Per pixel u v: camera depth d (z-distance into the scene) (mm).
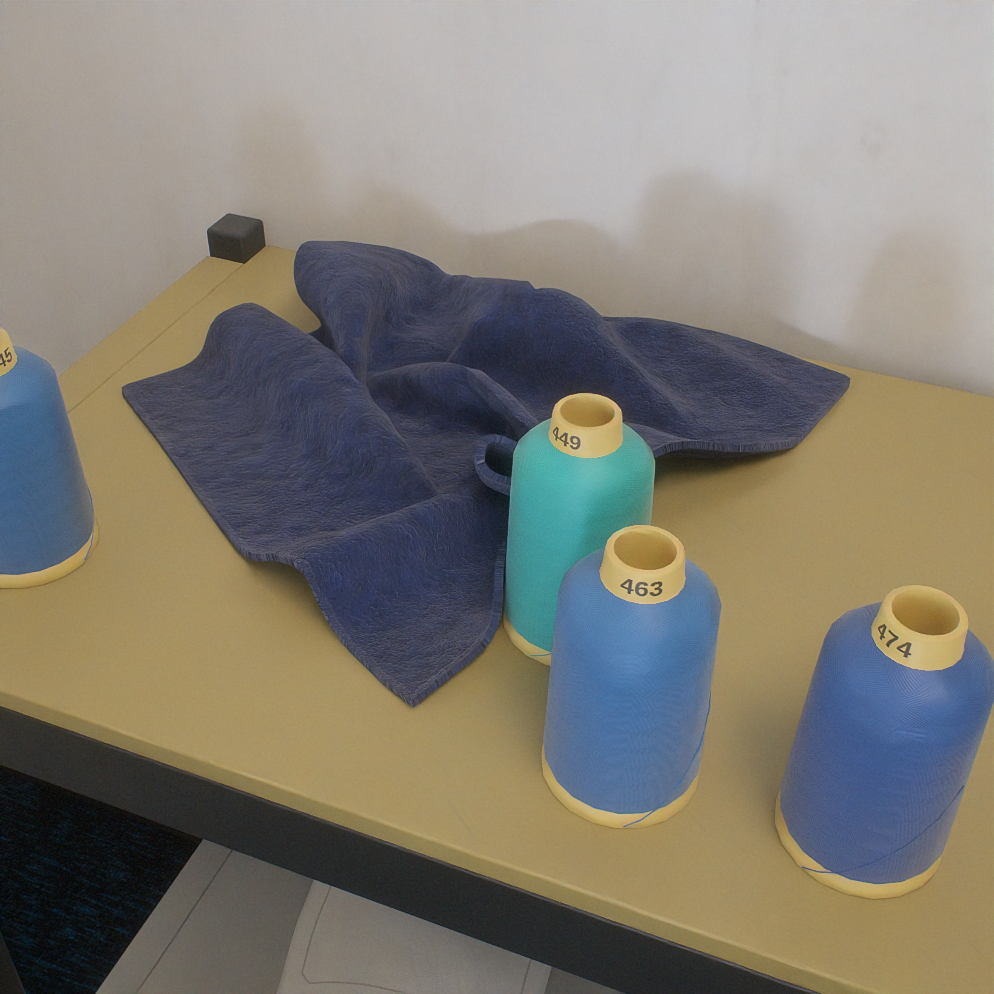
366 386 685
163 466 641
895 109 657
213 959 941
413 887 490
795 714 516
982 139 650
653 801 463
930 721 395
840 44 649
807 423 669
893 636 399
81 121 863
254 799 496
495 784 486
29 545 555
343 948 934
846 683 406
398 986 910
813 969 427
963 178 665
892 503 626
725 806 479
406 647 537
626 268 771
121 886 1334
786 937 436
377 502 610
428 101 756
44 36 833
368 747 499
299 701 518
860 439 669
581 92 716
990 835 471
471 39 722
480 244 800
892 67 646
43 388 530
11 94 872
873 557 594
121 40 812
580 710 442
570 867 457
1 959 744
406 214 808
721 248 740
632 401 667
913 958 431
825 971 426
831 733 418
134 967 935
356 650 535
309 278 707
